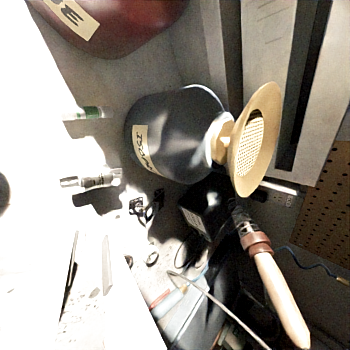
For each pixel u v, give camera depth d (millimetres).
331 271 486
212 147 139
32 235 159
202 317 582
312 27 156
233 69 187
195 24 174
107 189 203
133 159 209
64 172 163
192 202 293
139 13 94
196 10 165
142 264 297
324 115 144
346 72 119
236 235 791
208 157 144
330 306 631
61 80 141
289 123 204
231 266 683
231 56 177
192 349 610
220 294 684
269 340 1048
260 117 133
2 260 148
